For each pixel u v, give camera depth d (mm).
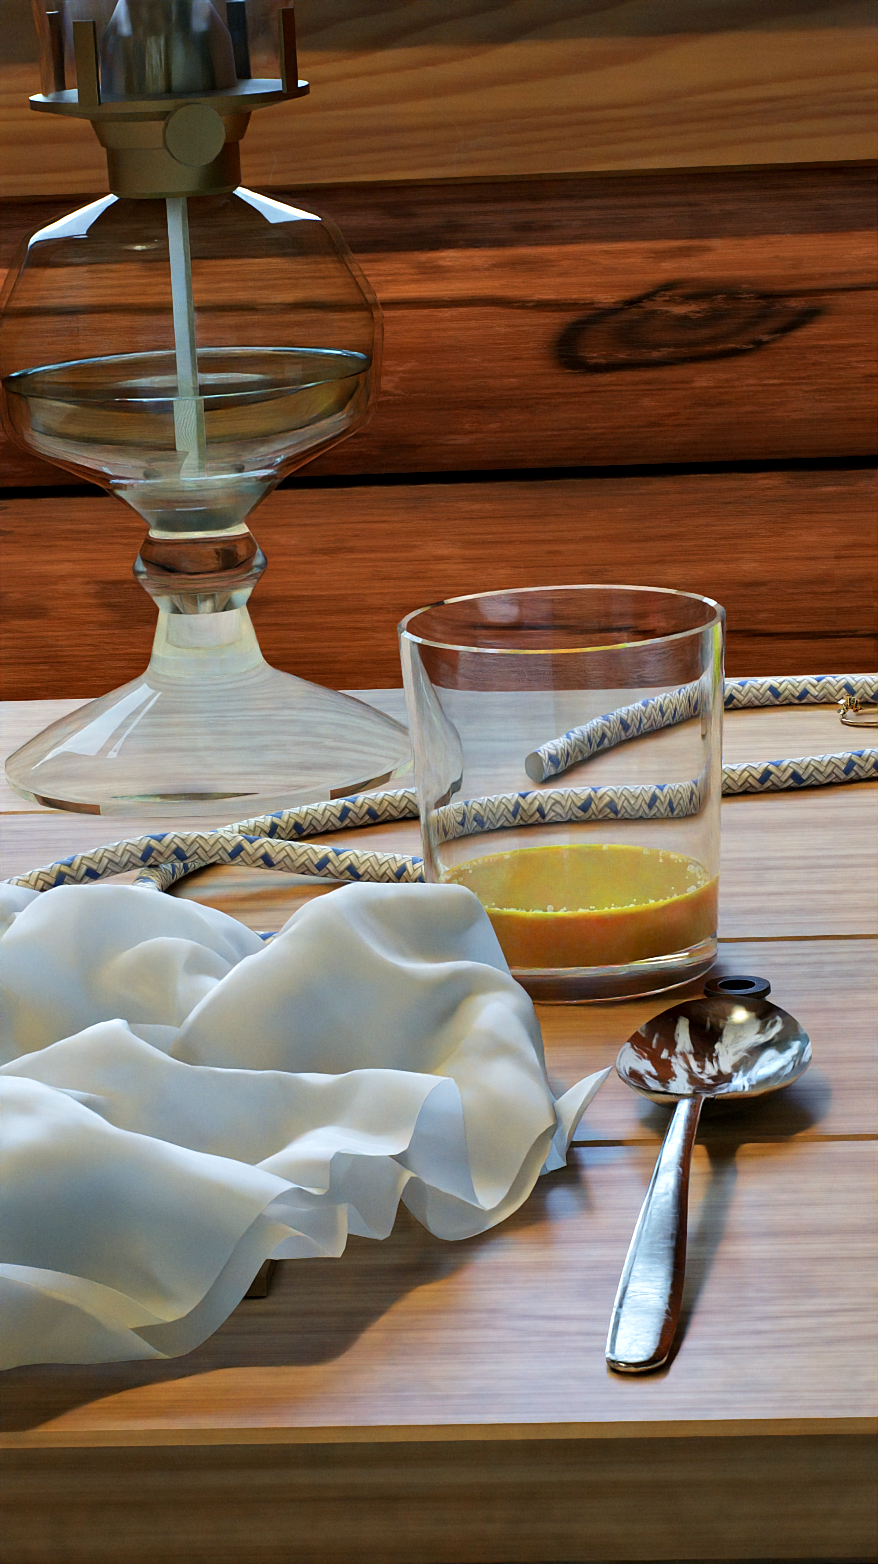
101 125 1174
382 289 1665
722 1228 818
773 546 1687
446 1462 726
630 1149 868
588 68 1615
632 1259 781
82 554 1710
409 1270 803
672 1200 798
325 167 1632
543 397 1675
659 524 1692
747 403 1671
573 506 1697
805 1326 764
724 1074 904
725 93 1614
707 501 1692
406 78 1622
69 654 1713
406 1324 775
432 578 1698
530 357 1667
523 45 1615
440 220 1661
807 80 1610
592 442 1688
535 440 1688
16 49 1630
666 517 1692
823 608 1686
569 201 1656
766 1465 722
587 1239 816
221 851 1088
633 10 1608
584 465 1697
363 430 1687
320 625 1702
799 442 1684
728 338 1658
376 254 1663
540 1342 763
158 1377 755
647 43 1611
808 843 1109
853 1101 892
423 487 1705
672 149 1620
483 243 1659
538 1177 853
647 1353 747
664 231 1653
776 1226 817
